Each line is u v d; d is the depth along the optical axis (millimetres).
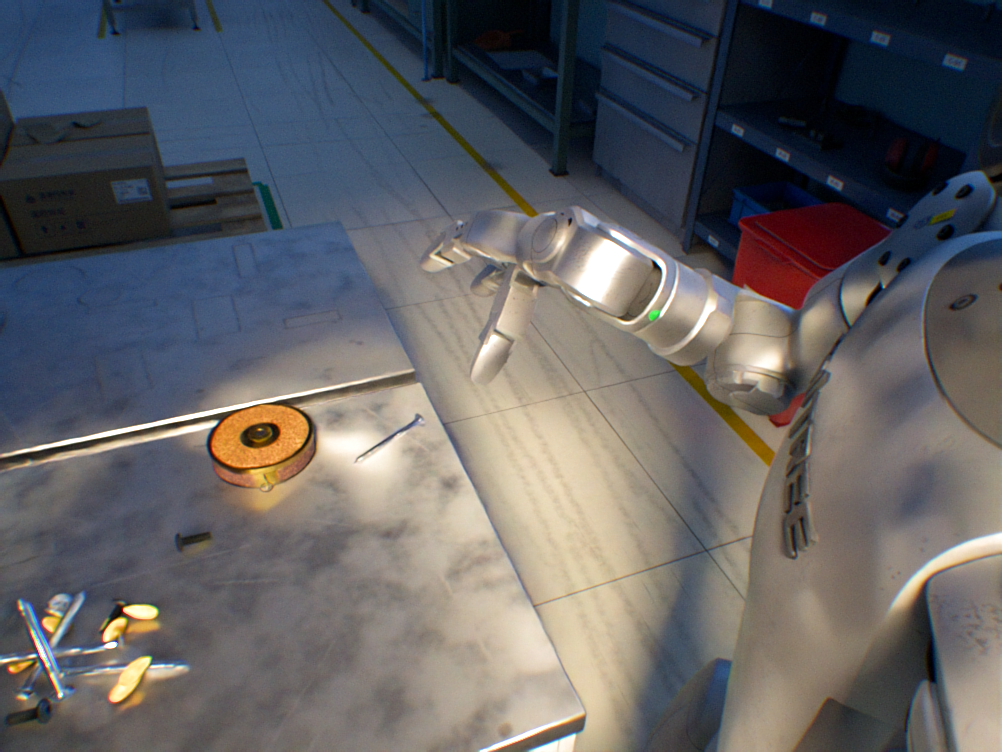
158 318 921
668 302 483
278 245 1081
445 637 575
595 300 469
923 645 203
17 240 2306
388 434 760
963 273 266
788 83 2497
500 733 516
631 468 1809
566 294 488
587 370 2124
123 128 2519
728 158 2589
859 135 2213
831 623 227
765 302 517
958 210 341
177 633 572
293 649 564
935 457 210
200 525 658
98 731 510
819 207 1929
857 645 216
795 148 2112
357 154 3408
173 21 5396
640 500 1726
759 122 2287
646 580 1545
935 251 315
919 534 199
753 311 518
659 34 2572
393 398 806
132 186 2289
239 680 543
